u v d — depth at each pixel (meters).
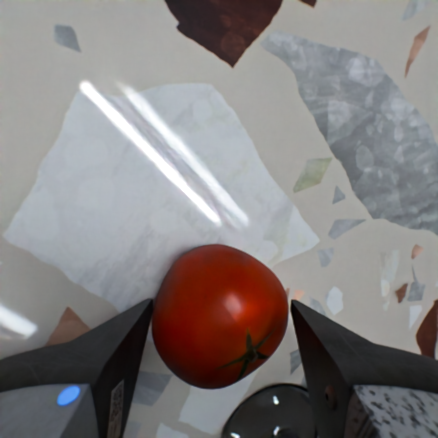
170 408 0.160
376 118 0.184
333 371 0.078
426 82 0.193
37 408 0.062
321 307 0.185
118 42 0.132
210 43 0.145
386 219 0.195
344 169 0.179
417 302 0.215
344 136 0.177
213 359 0.104
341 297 0.190
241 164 0.158
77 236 0.136
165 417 0.160
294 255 0.175
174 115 0.144
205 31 0.144
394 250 0.201
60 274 0.135
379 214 0.193
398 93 0.187
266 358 0.121
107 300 0.143
